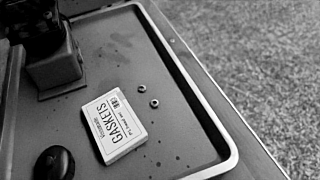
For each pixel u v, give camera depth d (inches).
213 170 11.06
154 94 15.75
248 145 12.54
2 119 15.35
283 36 55.86
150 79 16.76
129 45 19.84
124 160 12.89
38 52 15.61
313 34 54.73
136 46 19.59
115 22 22.64
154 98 15.52
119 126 13.73
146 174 12.18
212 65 53.03
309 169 35.25
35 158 13.85
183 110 14.52
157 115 14.57
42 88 16.88
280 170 11.50
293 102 43.39
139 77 17.07
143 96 15.79
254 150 12.31
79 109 15.89
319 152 36.68
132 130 13.41
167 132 13.65
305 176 34.69
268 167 11.63
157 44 19.12
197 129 13.48
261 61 51.53
